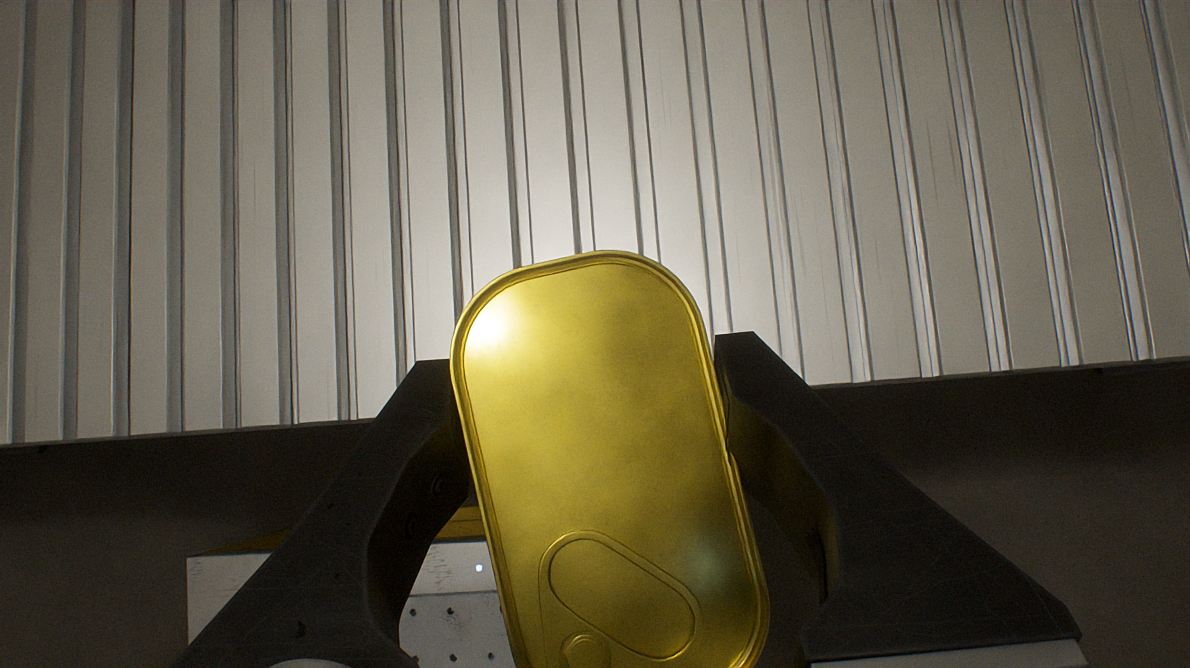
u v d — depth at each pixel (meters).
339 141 0.425
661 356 0.175
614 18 0.405
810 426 0.152
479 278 0.397
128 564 1.139
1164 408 0.993
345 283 0.418
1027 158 0.371
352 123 0.416
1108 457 0.995
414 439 0.158
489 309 0.175
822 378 0.371
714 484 0.173
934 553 0.128
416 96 0.413
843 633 0.118
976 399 1.023
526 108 0.405
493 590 0.602
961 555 0.127
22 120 0.445
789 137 0.386
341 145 0.428
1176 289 0.356
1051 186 0.370
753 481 0.168
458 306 0.401
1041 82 0.375
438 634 0.594
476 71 0.411
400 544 0.153
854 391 1.044
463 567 0.608
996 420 1.017
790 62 0.391
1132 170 0.364
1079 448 1.000
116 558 1.142
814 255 0.378
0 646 1.148
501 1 0.418
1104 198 0.365
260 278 0.412
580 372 0.174
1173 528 0.975
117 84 0.437
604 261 0.176
